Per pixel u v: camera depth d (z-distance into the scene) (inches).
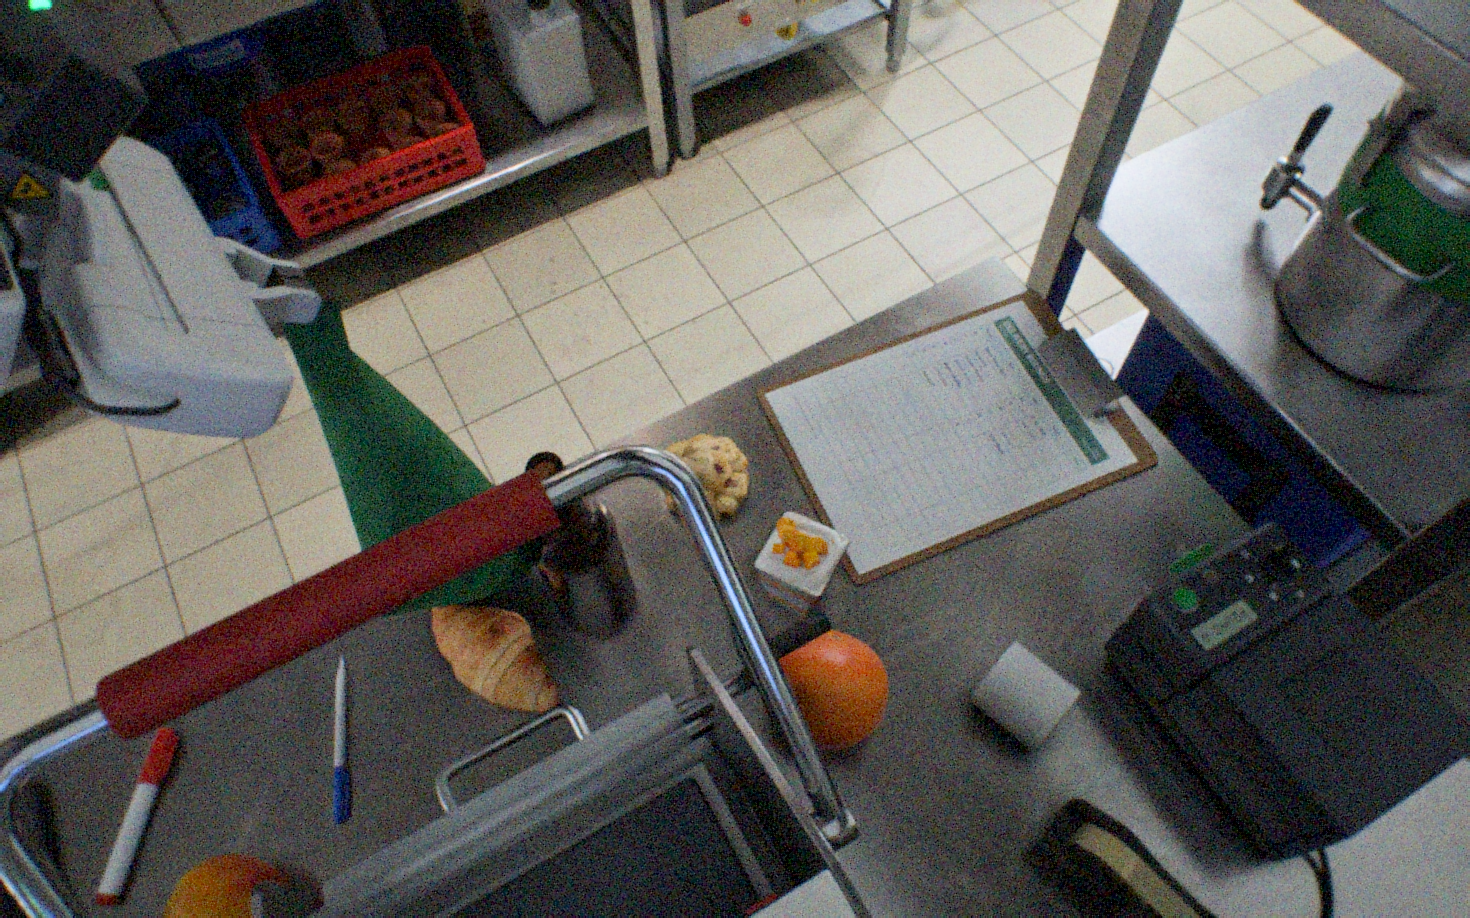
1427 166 30.05
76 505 77.12
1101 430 38.28
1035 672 31.42
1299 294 36.74
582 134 84.66
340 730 33.25
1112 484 37.28
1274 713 27.99
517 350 83.16
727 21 83.65
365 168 76.88
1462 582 70.28
